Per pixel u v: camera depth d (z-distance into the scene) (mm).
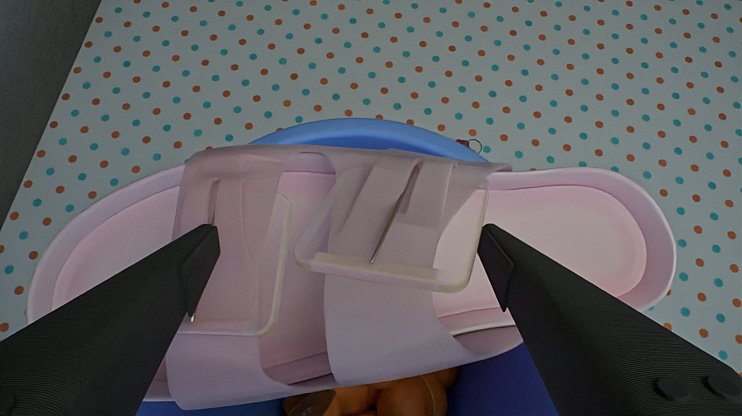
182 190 146
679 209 657
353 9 755
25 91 826
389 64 723
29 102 838
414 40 738
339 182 149
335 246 124
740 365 592
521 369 356
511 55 733
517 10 761
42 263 157
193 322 123
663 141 691
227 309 127
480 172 144
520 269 104
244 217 140
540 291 94
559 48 739
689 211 657
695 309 614
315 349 171
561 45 741
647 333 77
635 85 720
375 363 115
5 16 764
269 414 484
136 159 664
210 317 126
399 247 118
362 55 727
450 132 688
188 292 103
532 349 94
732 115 707
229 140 677
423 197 127
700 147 689
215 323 122
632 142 689
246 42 730
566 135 691
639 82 722
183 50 723
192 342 126
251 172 148
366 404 543
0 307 596
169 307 94
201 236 117
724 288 623
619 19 759
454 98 706
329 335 114
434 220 121
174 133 679
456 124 693
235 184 137
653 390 65
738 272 631
